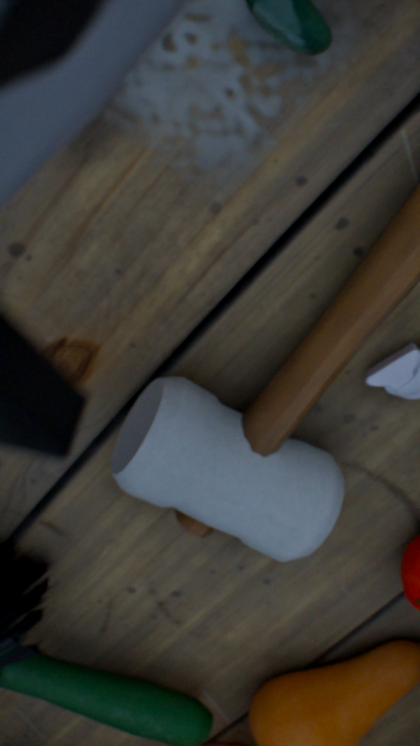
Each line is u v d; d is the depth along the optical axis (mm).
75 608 481
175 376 410
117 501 444
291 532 396
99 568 467
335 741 492
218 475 378
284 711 493
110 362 400
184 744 499
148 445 364
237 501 384
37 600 432
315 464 408
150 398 389
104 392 408
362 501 470
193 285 387
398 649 520
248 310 398
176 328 397
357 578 501
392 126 373
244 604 499
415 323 416
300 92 349
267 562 483
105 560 465
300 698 498
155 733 488
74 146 345
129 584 477
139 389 429
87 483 435
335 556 489
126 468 369
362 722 503
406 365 411
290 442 414
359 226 385
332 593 505
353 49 343
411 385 414
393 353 423
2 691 513
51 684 462
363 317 364
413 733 597
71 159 347
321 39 324
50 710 528
